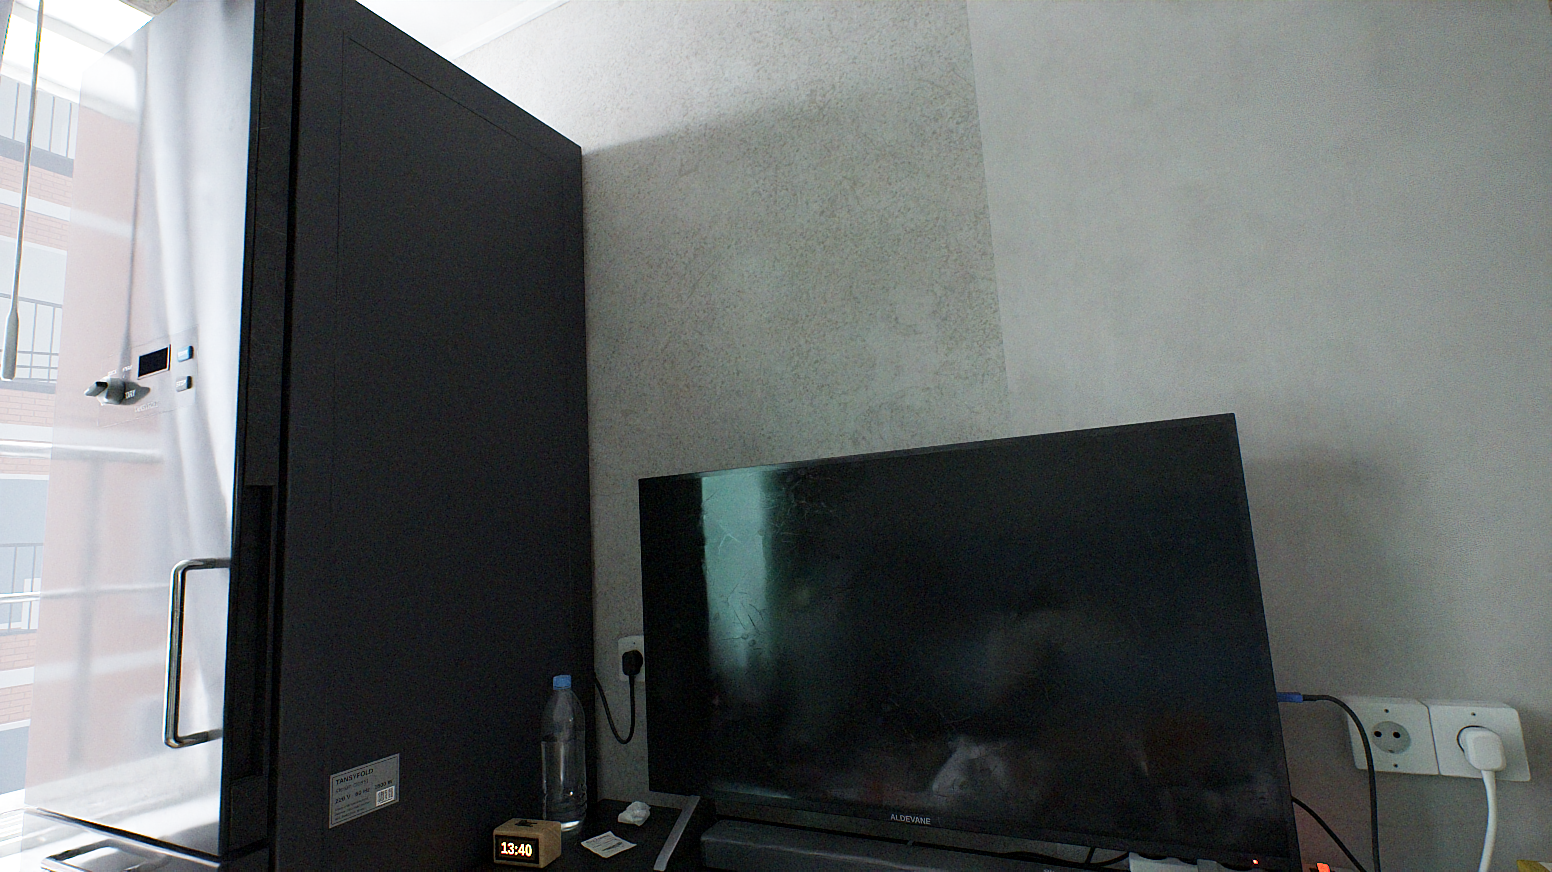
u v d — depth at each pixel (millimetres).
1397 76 985
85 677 1070
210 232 1025
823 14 1412
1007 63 1235
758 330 1410
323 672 1005
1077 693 971
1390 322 963
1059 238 1168
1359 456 965
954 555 1063
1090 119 1164
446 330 1256
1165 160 1108
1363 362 972
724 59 1511
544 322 1474
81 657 1081
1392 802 916
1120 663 951
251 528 971
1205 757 898
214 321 997
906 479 1107
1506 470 897
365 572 1076
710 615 1242
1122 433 976
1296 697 873
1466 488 912
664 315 1519
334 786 1000
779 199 1417
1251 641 888
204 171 1051
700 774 1221
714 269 1472
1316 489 983
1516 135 922
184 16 1128
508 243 1410
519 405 1387
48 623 1143
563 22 1743
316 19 1107
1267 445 1013
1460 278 934
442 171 1288
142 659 999
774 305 1399
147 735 974
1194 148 1091
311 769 976
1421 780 905
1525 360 898
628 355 1553
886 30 1346
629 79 1628
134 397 1083
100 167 1217
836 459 1163
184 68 1111
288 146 1049
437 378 1228
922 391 1248
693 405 1463
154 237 1103
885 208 1312
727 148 1486
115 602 1049
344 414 1075
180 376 1025
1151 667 934
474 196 1347
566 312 1535
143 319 1093
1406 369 951
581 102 1690
